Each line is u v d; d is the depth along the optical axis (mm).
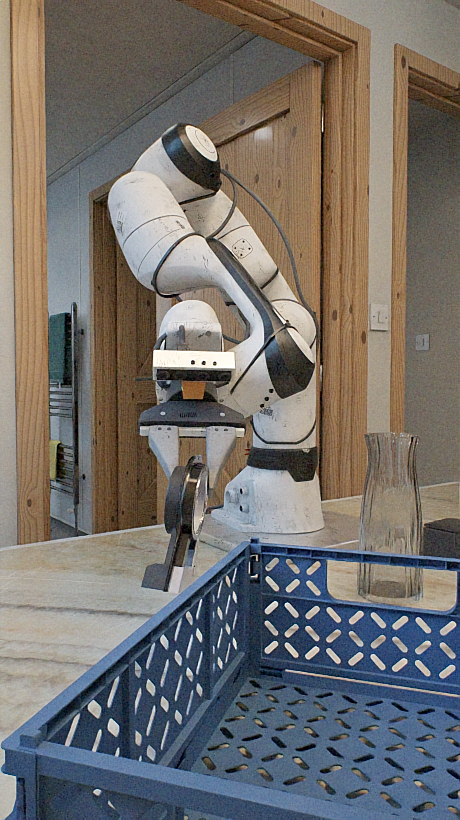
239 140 2343
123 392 3698
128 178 921
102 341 3663
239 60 2482
